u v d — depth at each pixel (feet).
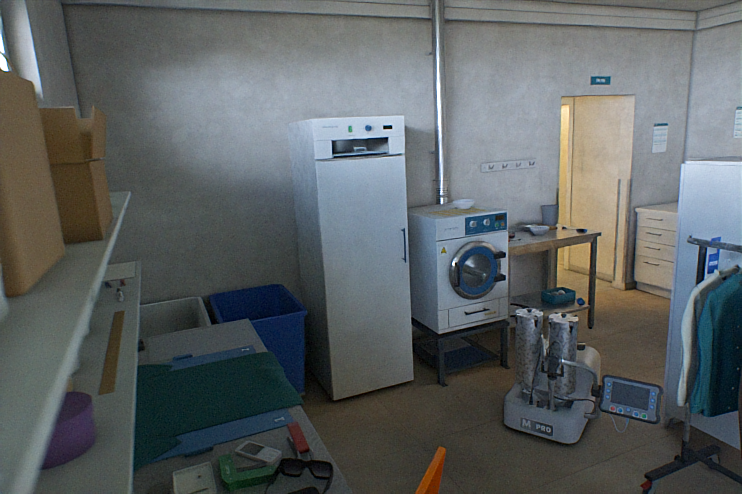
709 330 6.820
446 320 11.723
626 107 16.887
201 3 10.821
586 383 10.009
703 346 6.854
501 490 8.365
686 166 8.716
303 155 10.864
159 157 11.203
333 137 10.205
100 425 3.101
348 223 10.667
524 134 15.049
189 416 5.410
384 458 9.359
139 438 5.051
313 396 11.756
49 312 1.940
